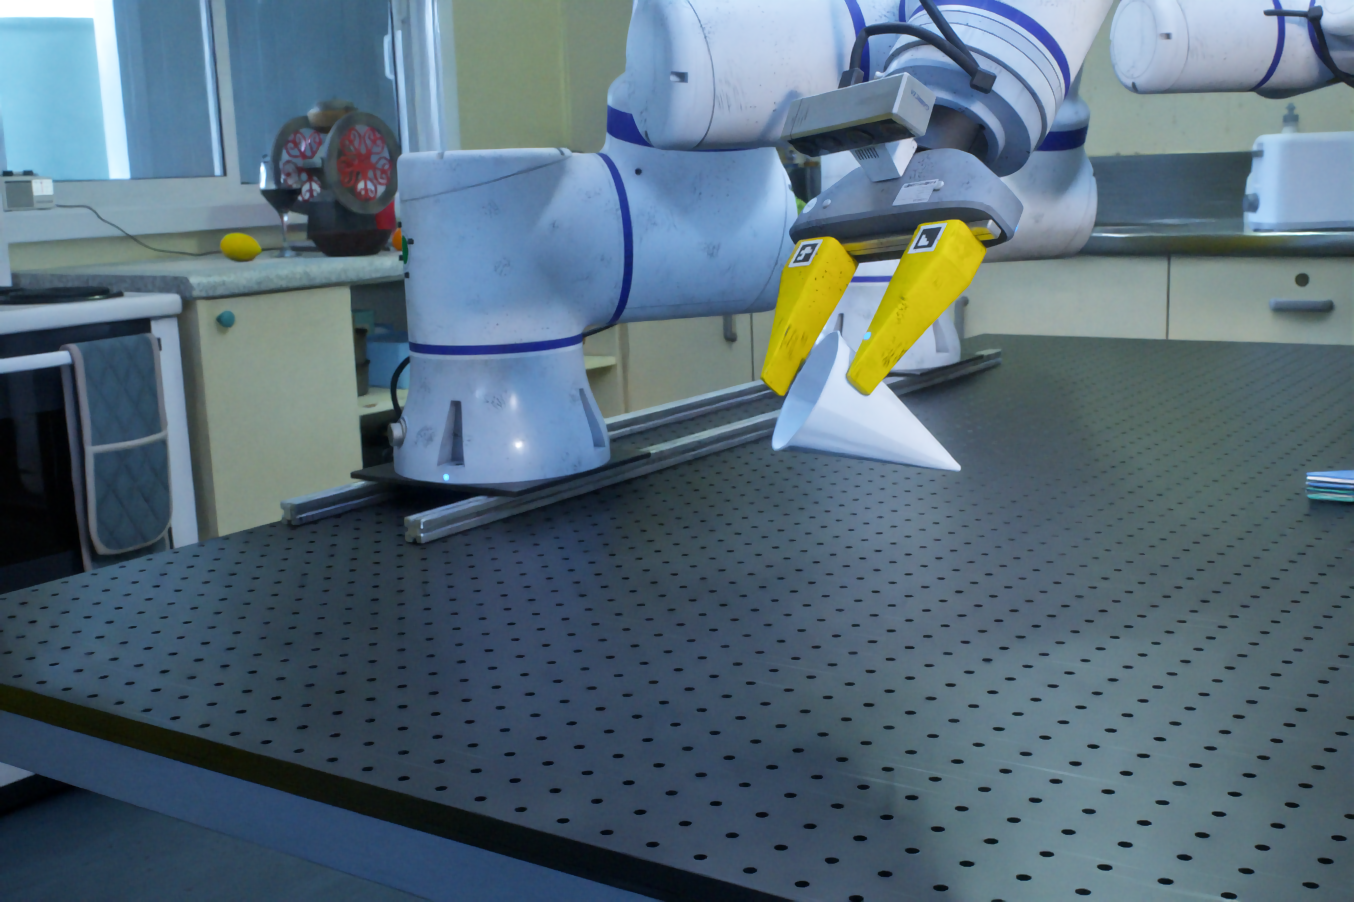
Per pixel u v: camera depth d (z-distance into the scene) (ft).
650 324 12.660
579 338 4.615
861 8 3.127
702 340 12.389
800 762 2.503
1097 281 10.441
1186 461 4.792
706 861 2.160
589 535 4.110
